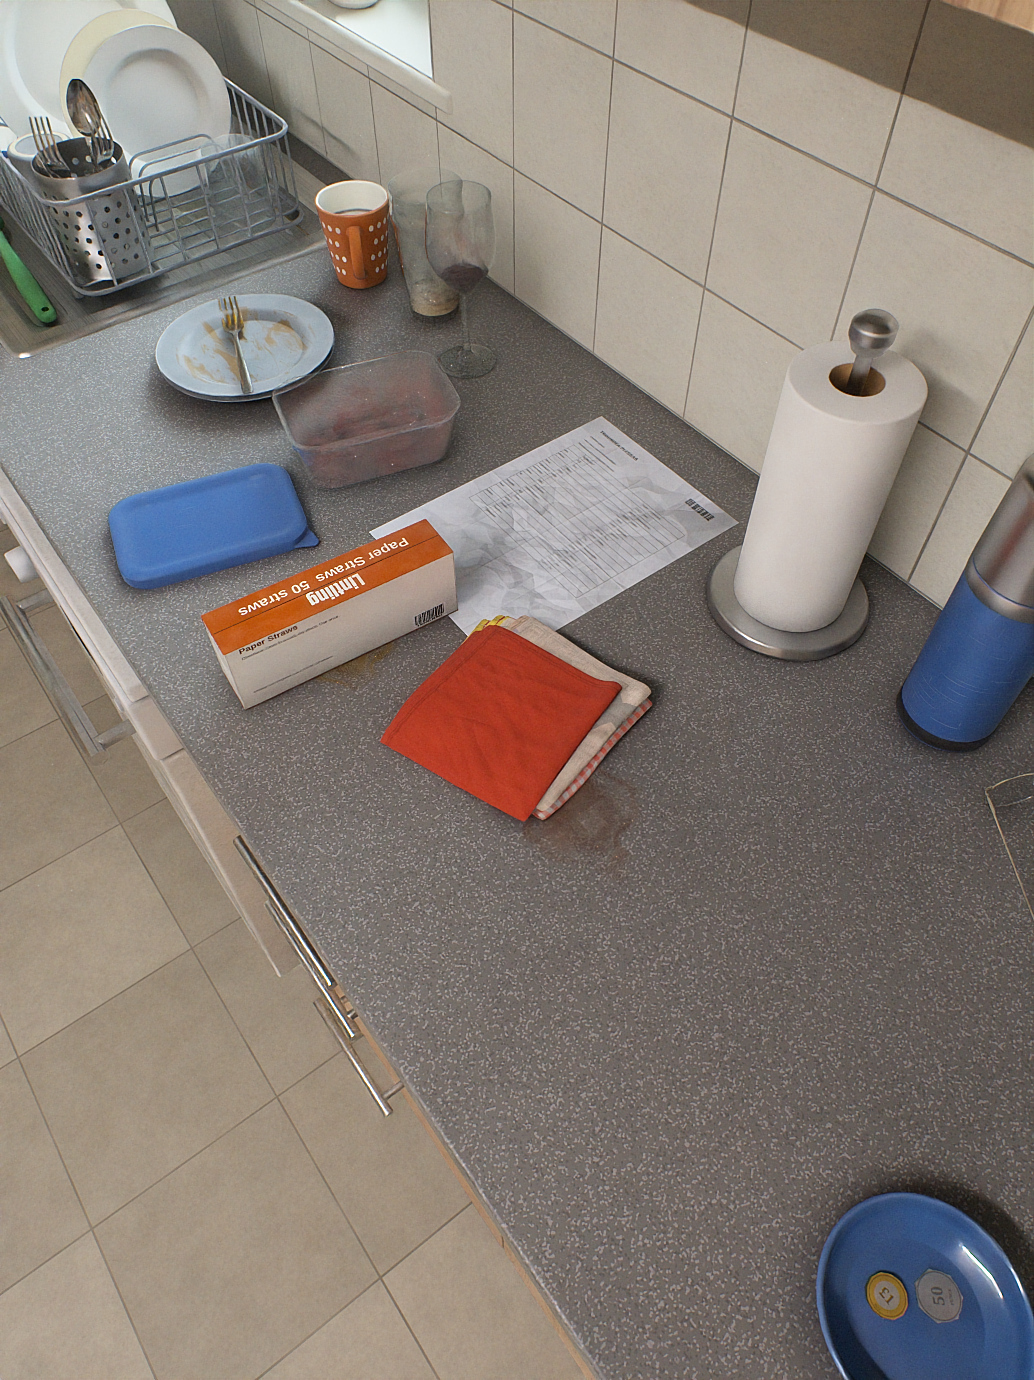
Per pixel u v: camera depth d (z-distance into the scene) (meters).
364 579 0.807
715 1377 0.541
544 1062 0.644
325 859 0.736
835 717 0.812
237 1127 1.472
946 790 0.768
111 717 1.936
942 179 0.686
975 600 0.678
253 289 1.212
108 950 1.643
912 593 0.895
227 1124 1.475
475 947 0.693
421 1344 1.306
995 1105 0.626
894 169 0.712
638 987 0.674
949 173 0.680
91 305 1.201
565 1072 0.640
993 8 0.317
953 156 0.672
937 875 0.724
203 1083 1.511
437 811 0.760
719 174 0.846
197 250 1.277
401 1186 1.422
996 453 0.758
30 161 1.193
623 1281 0.569
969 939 0.694
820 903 0.711
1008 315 0.696
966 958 0.685
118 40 1.168
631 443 1.027
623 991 0.673
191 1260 1.367
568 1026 0.659
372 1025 0.660
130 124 1.246
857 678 0.836
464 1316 1.324
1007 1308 0.548
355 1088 1.505
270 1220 1.396
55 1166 1.441
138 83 1.221
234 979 1.611
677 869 0.729
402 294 1.203
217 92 1.274
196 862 1.741
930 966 0.682
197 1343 1.308
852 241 0.770
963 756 0.787
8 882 1.720
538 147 1.023
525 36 0.958
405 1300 1.336
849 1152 0.610
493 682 0.815
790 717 0.812
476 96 1.066
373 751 0.795
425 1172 1.433
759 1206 0.592
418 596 0.841
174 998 1.592
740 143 0.812
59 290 1.222
